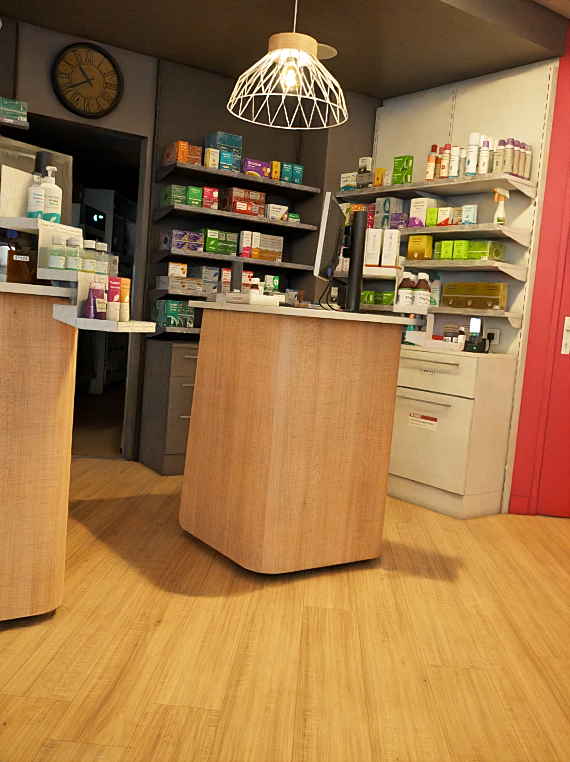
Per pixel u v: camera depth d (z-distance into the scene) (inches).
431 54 154.38
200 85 176.24
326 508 109.98
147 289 176.55
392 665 83.88
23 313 81.13
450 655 87.65
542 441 156.60
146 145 172.76
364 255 110.55
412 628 94.52
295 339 103.14
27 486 83.77
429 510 155.45
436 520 147.93
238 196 174.16
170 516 135.49
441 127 171.50
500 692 79.68
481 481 152.44
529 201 152.87
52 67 158.44
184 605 95.86
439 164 161.12
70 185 99.88
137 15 146.36
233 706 72.47
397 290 110.94
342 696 76.10
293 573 111.00
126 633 86.44
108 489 151.06
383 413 114.13
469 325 164.62
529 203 152.87
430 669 83.67
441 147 165.28
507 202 157.11
